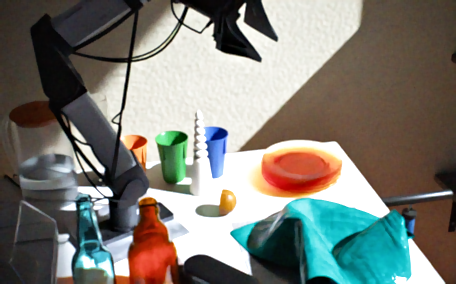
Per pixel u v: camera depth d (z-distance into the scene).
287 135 1.848
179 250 1.290
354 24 1.739
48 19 1.122
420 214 2.077
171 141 1.537
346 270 1.216
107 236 1.311
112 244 1.297
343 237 1.298
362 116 1.871
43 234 1.347
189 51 1.677
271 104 1.794
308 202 1.367
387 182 1.993
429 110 1.909
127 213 1.303
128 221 1.311
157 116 1.739
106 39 1.619
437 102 1.902
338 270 1.130
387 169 1.972
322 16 1.710
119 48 1.636
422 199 1.775
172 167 1.496
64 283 1.205
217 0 1.138
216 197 1.465
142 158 1.473
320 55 1.759
